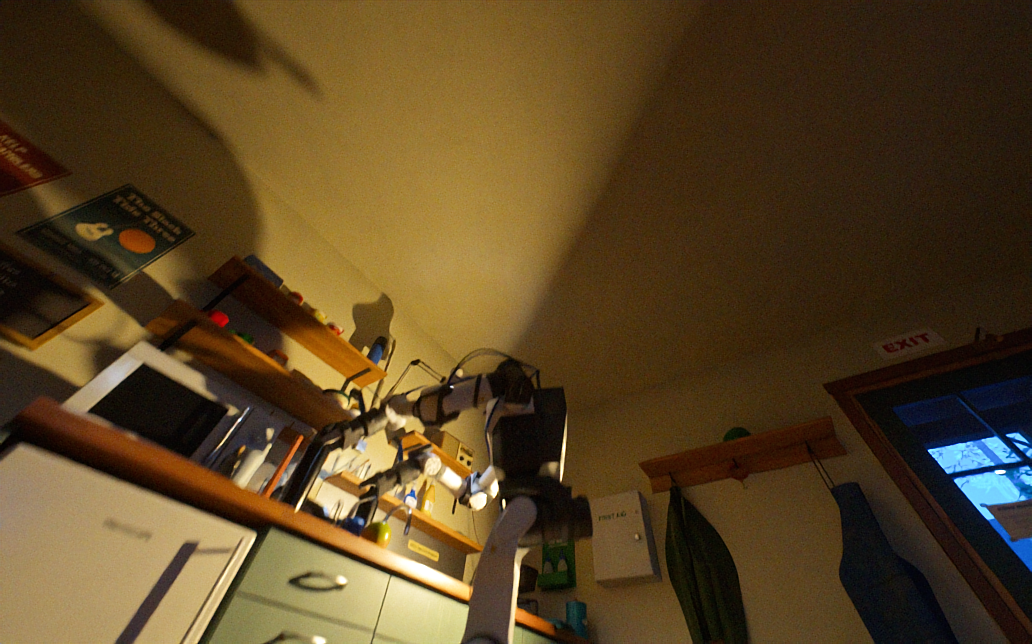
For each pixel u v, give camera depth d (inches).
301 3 61.52
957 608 58.64
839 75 63.77
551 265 91.82
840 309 95.57
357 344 86.04
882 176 74.02
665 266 90.20
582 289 96.02
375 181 80.47
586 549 96.21
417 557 77.14
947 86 63.93
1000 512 63.47
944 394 77.64
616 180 77.45
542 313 102.01
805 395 92.00
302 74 68.15
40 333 44.93
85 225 53.04
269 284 64.34
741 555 77.91
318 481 66.46
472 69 66.18
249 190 77.98
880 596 62.75
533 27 61.87
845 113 67.37
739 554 78.21
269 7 62.10
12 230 46.89
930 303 90.37
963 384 77.03
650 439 107.03
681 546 81.51
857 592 65.41
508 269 93.29
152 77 69.84
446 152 75.70
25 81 53.82
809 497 78.15
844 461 78.97
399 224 86.85
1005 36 59.28
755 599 72.20
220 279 64.06
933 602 60.20
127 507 30.06
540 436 48.56
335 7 61.61
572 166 76.11
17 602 24.33
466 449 93.31
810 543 73.24
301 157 78.00
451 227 86.61
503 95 68.54
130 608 28.16
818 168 73.71
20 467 26.49
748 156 73.00
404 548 75.43
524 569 85.79
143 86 67.87
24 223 48.03
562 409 51.64
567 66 65.11
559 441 47.84
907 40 60.27
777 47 61.78
